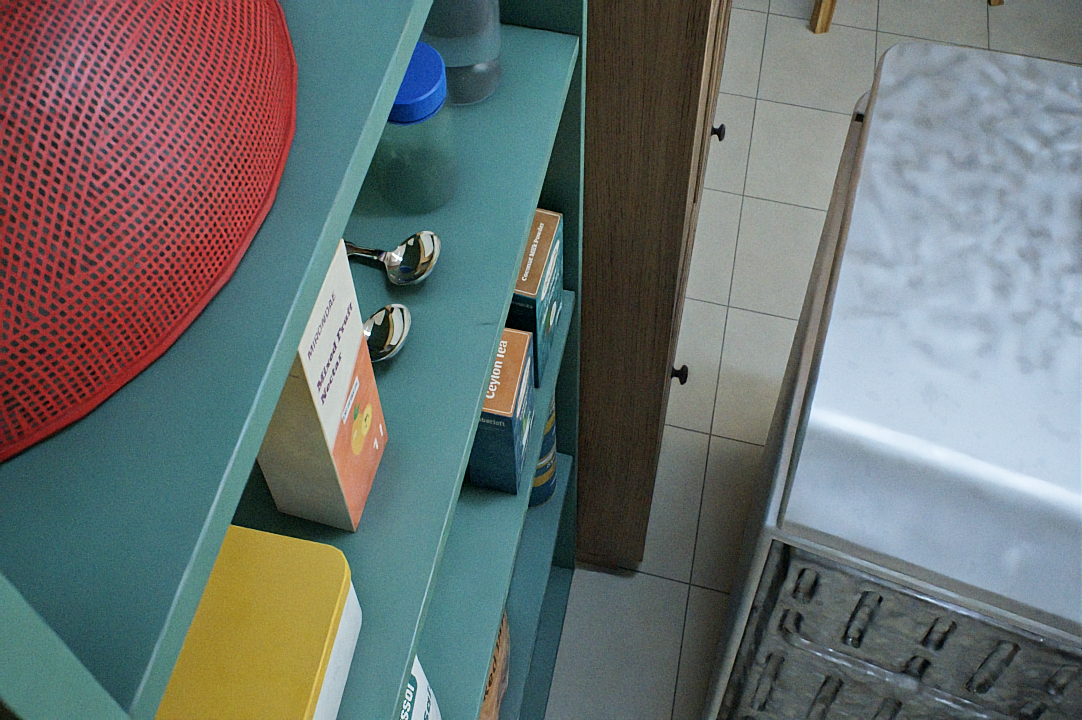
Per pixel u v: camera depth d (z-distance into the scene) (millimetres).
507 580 1110
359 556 741
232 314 409
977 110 1279
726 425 2193
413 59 840
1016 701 1178
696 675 1921
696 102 1139
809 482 1063
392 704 687
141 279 382
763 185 2538
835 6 2874
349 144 455
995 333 1108
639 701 1897
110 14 501
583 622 1975
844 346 1101
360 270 873
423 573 734
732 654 1342
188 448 378
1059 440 1041
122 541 360
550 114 965
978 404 1063
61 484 371
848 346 1101
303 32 493
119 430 382
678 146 1191
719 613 1982
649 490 1755
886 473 1043
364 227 897
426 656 1068
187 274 397
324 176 446
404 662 701
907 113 1277
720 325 2325
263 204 432
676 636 1959
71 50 372
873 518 1052
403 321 829
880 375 1082
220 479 372
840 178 1352
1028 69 1315
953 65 1320
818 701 1386
